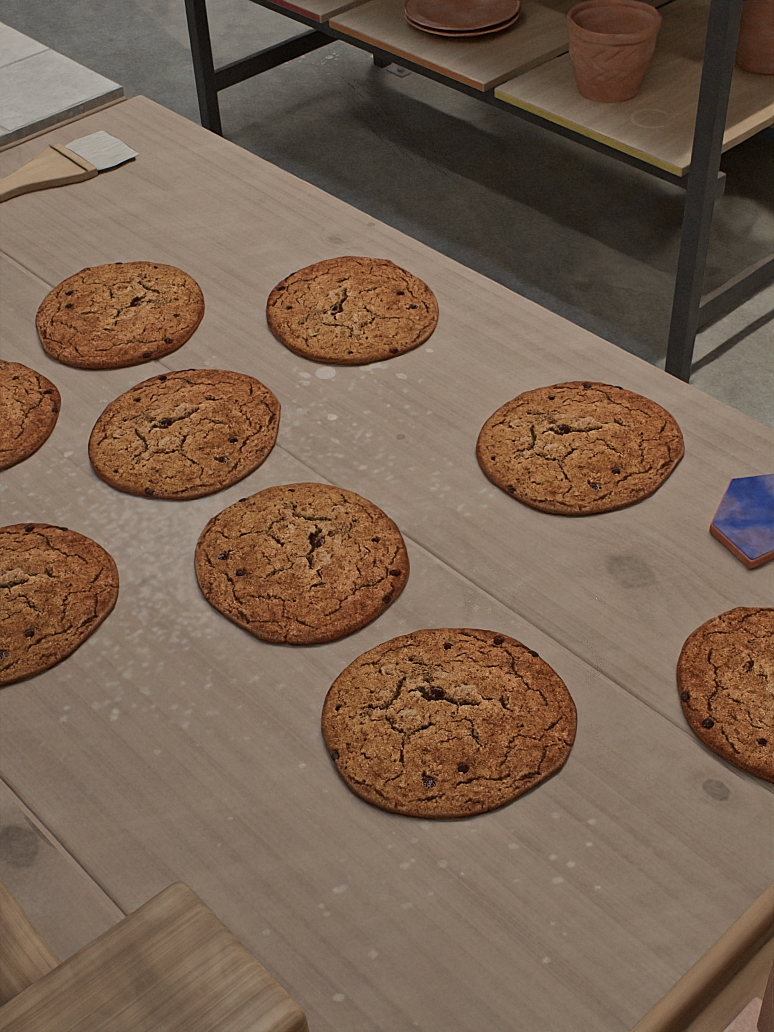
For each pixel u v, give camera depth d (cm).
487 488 71.2
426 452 73.4
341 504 69.9
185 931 46.8
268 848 55.7
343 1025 50.1
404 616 64.8
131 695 61.9
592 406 74.6
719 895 53.4
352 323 81.2
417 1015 50.3
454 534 68.7
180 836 56.3
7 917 50.0
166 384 77.7
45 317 83.2
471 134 277.6
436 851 55.3
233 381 77.8
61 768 59.1
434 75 223.0
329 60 304.9
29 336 82.6
